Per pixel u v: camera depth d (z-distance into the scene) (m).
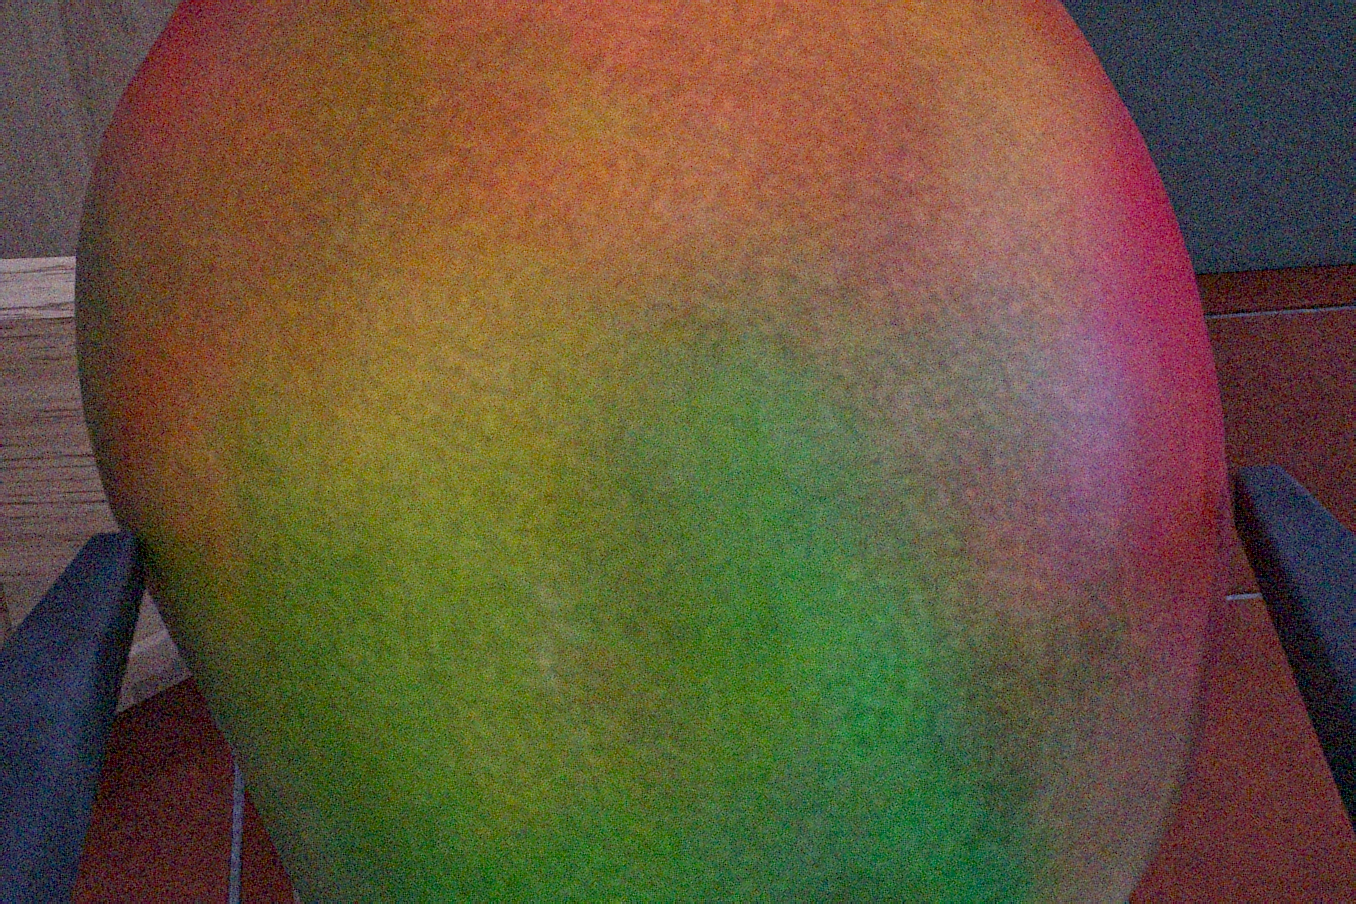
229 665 0.261
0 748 0.228
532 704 0.243
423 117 0.246
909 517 0.241
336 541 0.247
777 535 0.239
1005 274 0.247
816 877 0.246
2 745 0.228
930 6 0.252
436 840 0.252
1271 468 0.265
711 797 0.243
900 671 0.242
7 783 0.223
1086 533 0.249
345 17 0.252
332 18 0.252
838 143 0.243
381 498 0.244
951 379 0.243
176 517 0.259
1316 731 0.238
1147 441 0.256
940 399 0.242
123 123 0.269
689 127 0.242
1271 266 1.908
